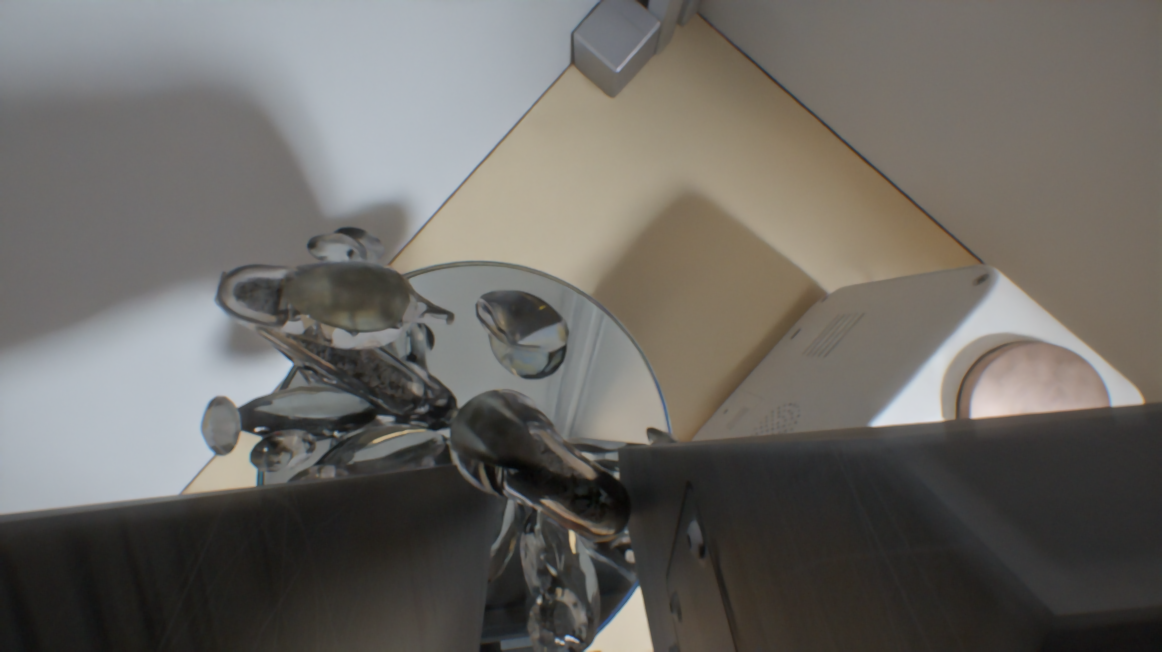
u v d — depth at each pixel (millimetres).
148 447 257
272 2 137
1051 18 183
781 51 295
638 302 321
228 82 144
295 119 174
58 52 107
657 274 321
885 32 236
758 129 319
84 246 146
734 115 320
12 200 121
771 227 318
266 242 211
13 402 167
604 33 288
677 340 320
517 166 326
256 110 158
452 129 266
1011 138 232
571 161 324
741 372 318
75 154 125
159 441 262
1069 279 273
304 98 170
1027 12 187
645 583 73
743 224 319
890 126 279
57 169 124
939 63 228
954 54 220
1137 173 204
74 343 169
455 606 64
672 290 320
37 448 192
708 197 320
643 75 323
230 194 176
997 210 271
